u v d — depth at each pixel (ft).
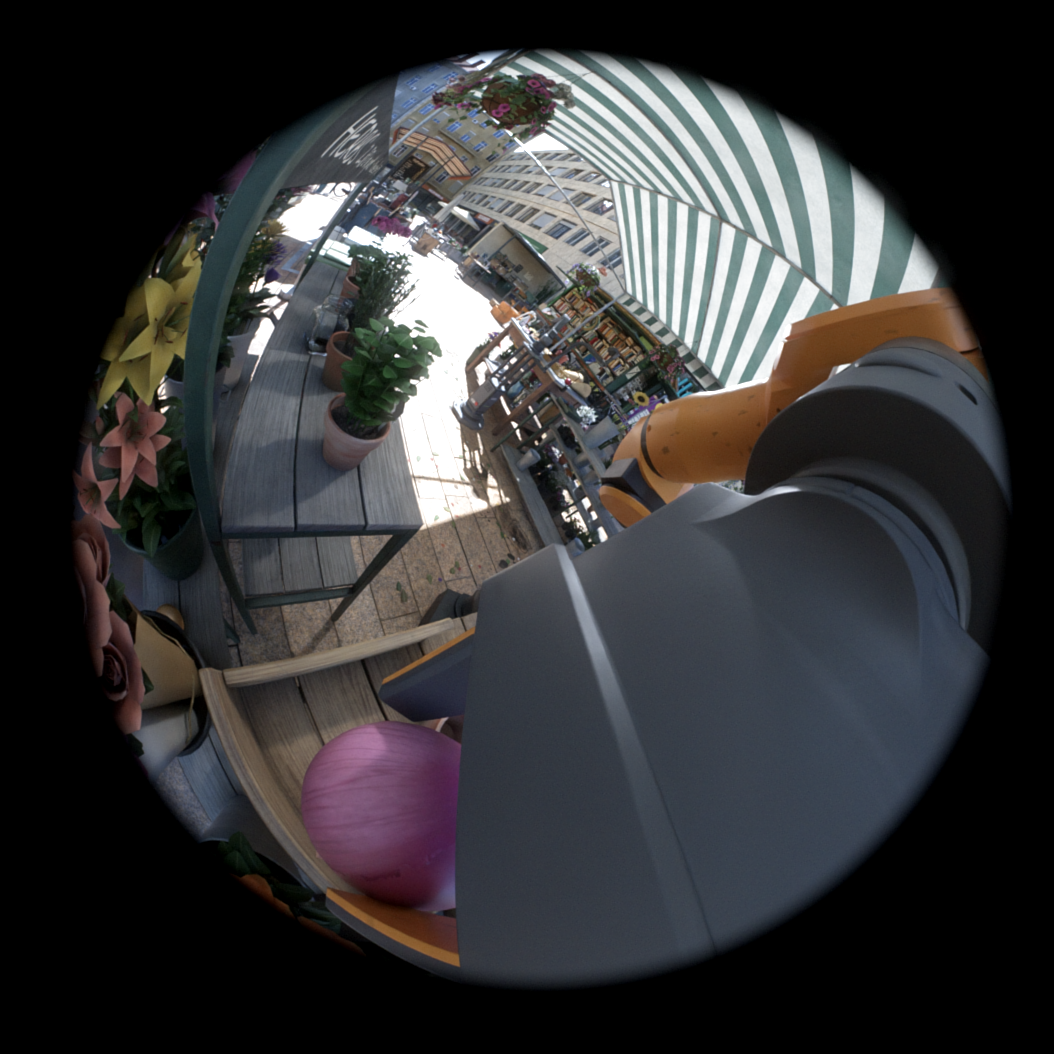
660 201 3.559
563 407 6.978
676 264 5.252
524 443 8.693
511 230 22.687
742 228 2.488
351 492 1.258
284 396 1.063
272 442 0.943
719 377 7.319
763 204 1.308
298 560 1.838
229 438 1.540
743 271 3.477
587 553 0.202
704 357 7.437
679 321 7.339
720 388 7.516
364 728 0.194
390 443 1.638
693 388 28.872
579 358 16.706
